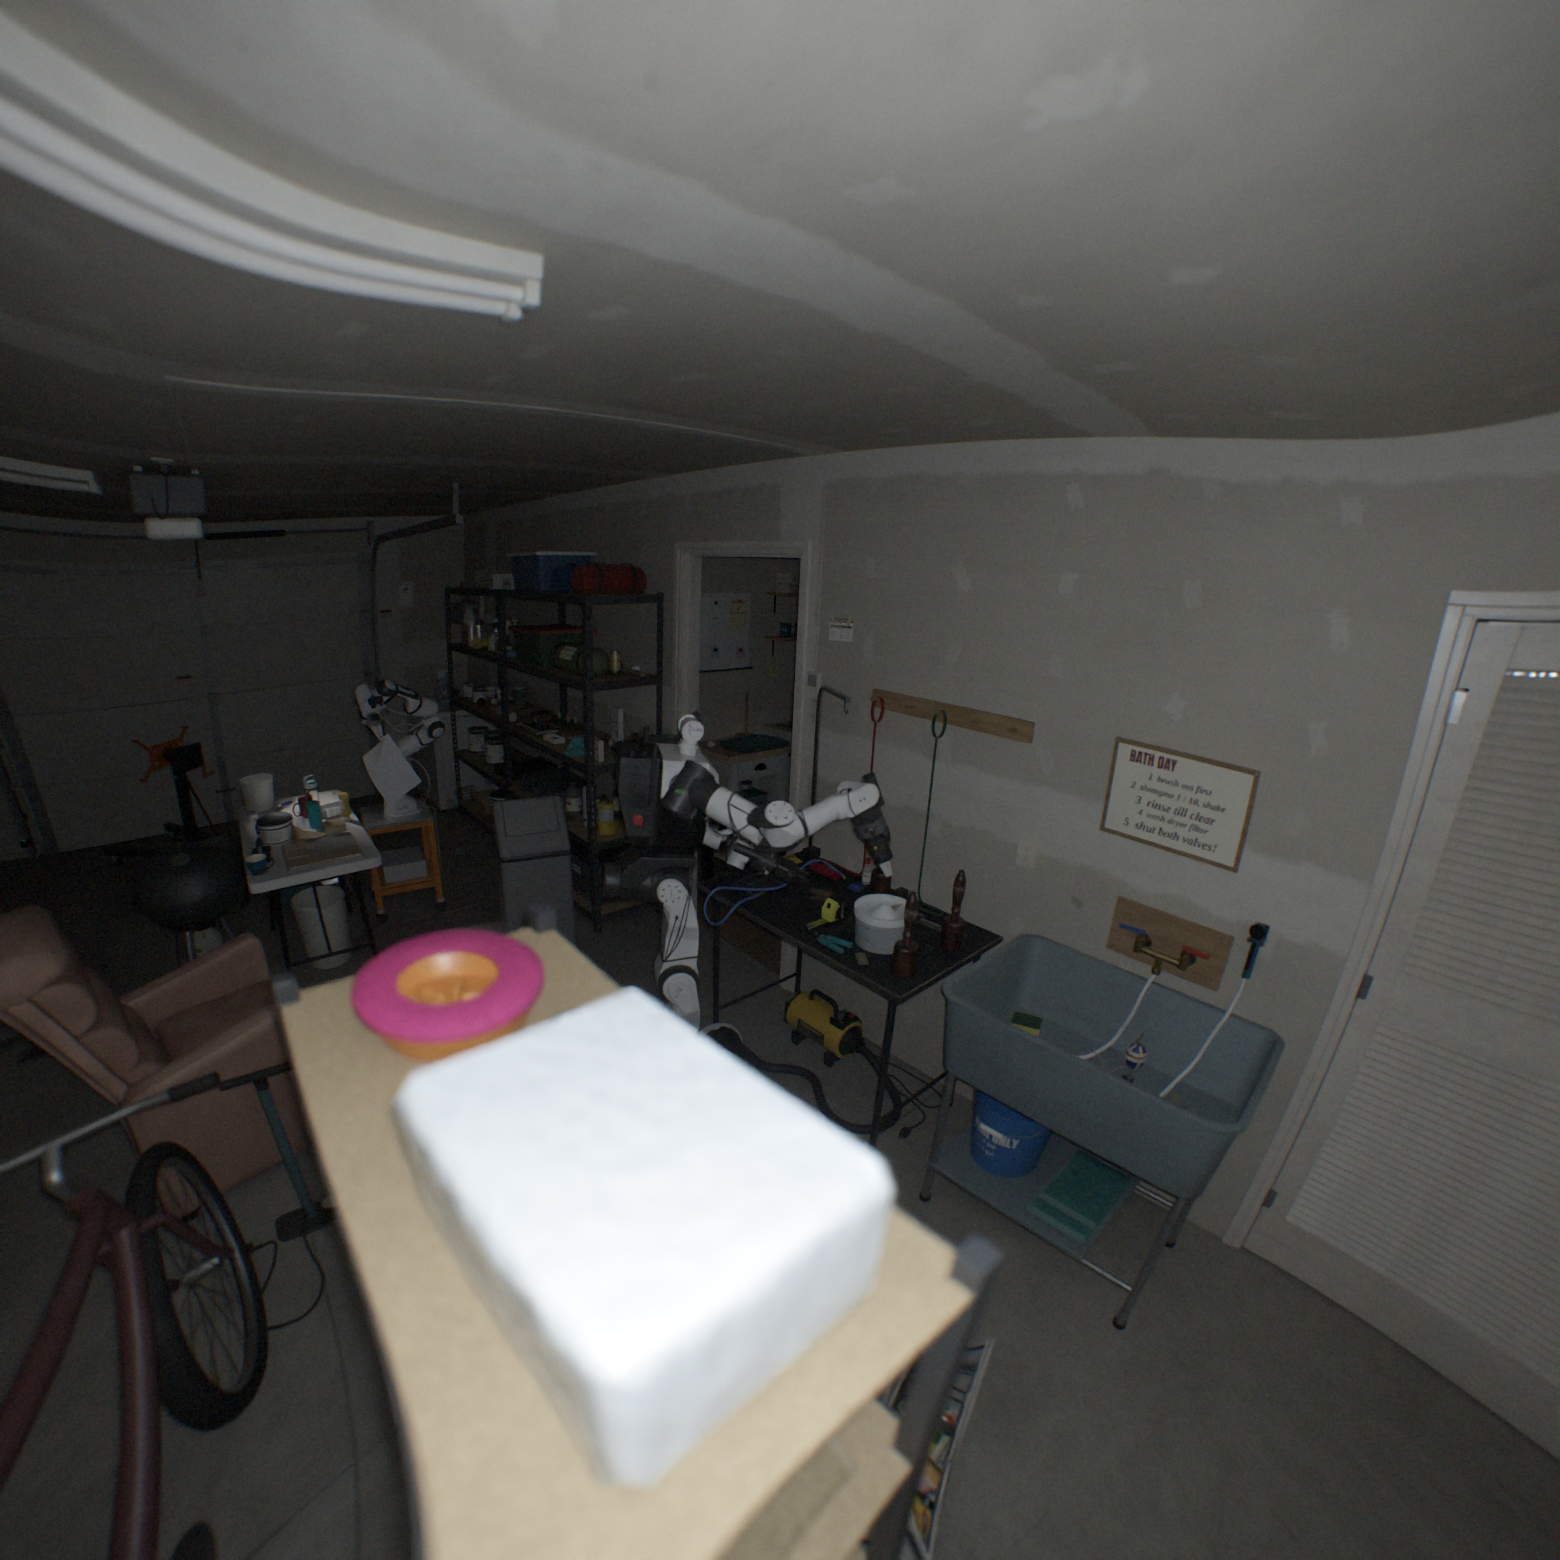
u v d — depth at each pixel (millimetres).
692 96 538
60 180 617
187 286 890
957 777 2512
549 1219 357
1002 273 890
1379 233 669
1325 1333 1614
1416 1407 1491
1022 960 2267
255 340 1095
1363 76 505
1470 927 1367
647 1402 287
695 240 850
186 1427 1347
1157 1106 1487
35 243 840
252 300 933
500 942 823
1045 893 2314
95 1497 1281
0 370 1319
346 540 5218
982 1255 465
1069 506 2007
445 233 776
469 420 2006
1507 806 1298
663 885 2187
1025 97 517
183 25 518
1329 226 657
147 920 3454
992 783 2406
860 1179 409
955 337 1207
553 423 2136
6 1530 1272
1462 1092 1416
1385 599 1402
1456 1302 1504
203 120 595
